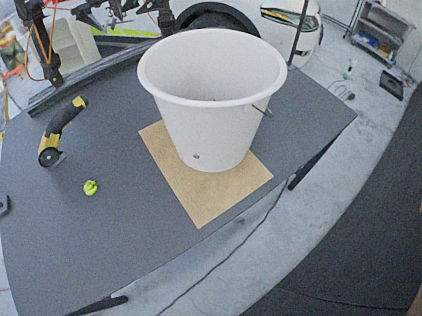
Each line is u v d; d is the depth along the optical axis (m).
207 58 0.460
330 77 2.000
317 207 1.177
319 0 3.045
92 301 0.319
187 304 0.880
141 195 0.467
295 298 0.599
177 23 1.452
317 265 0.739
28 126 0.608
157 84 0.400
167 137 0.560
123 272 0.364
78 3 1.514
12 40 1.970
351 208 1.054
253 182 0.483
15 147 0.550
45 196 0.452
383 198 0.704
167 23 0.750
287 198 1.218
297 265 0.967
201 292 0.918
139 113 0.621
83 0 1.467
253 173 0.497
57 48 1.351
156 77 0.391
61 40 1.462
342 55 2.377
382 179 0.920
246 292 0.916
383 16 2.180
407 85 2.127
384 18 2.188
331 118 0.617
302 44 1.318
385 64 2.432
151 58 0.356
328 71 2.073
